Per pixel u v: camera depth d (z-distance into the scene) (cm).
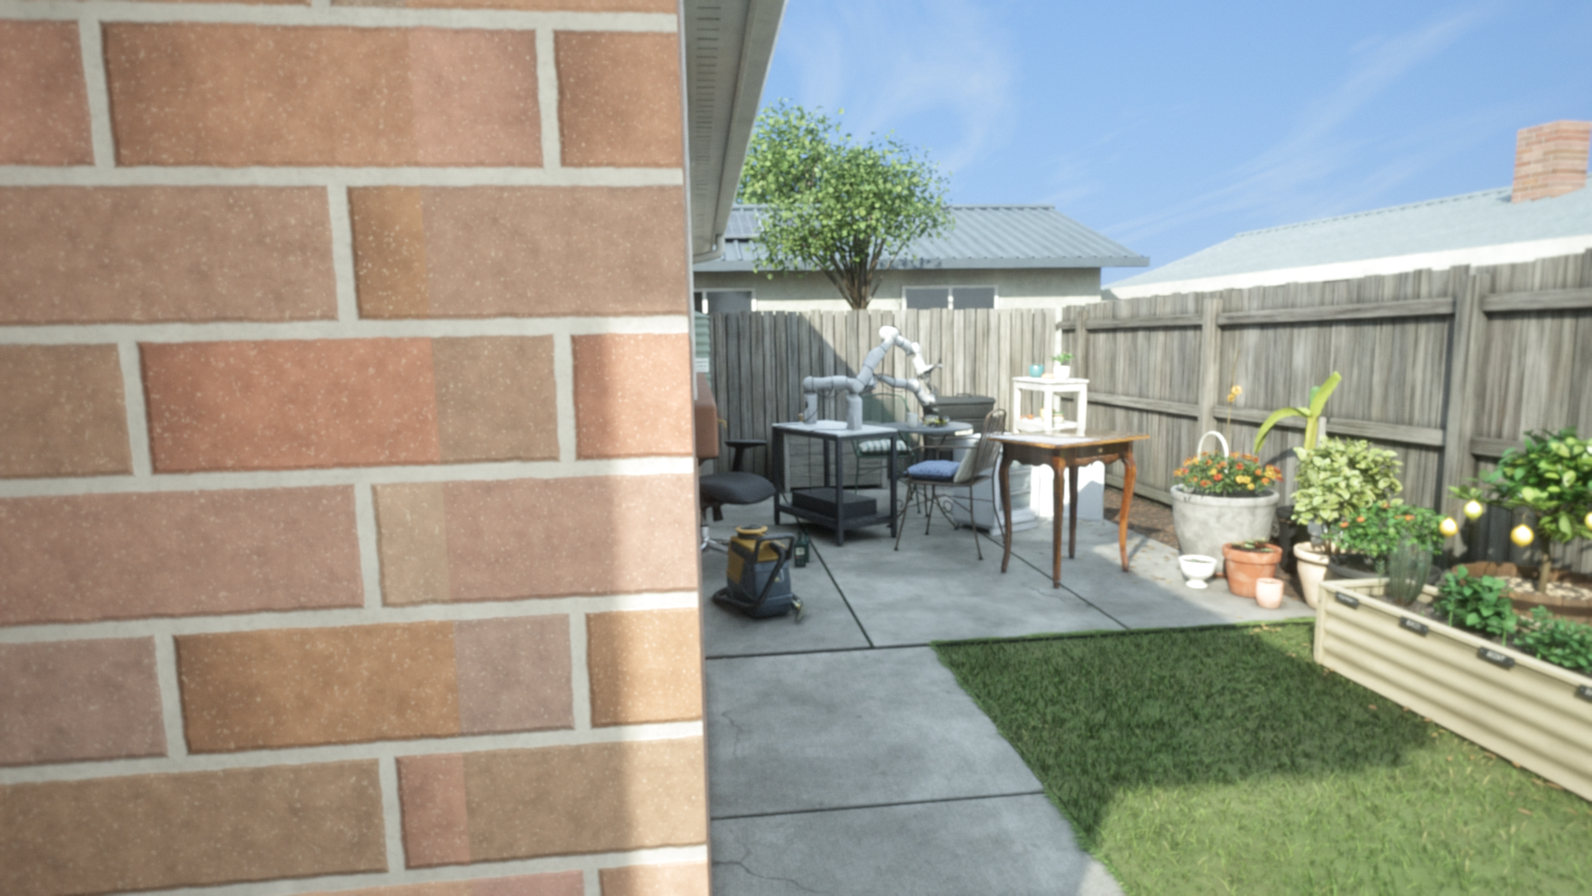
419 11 47.6
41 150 46.4
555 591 52.6
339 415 49.9
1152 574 461.5
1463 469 381.1
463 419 50.7
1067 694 310.3
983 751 266.6
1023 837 220.1
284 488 50.1
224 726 51.4
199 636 50.6
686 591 53.6
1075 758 263.8
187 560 50.0
